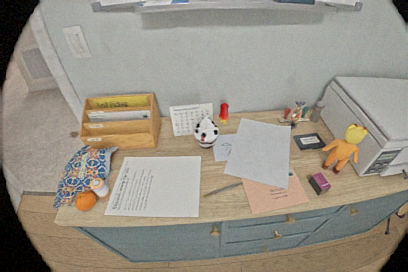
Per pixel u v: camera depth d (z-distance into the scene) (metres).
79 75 0.678
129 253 0.833
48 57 0.598
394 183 0.575
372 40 0.674
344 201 0.543
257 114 0.848
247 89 0.796
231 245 0.808
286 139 0.734
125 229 0.599
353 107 0.615
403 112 0.547
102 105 0.710
